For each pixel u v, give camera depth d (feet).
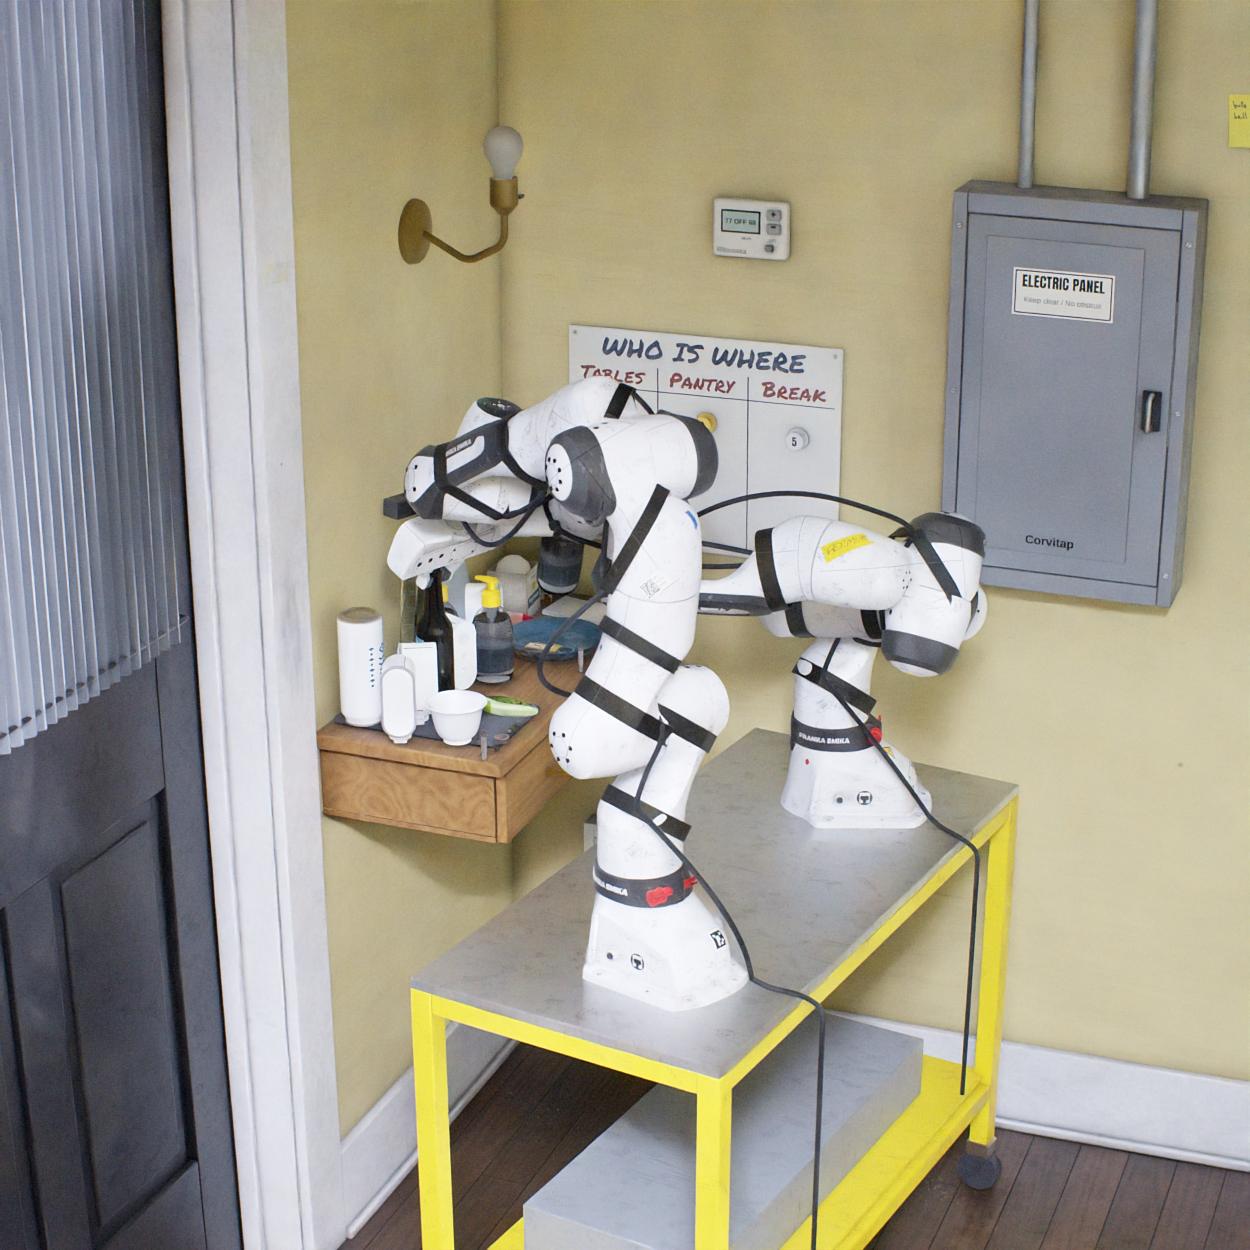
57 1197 10.470
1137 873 12.724
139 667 10.481
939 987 13.389
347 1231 12.442
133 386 10.182
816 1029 12.425
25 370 9.380
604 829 10.098
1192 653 12.210
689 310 12.594
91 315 9.762
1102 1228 12.505
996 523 11.990
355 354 11.453
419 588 12.468
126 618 10.331
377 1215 12.668
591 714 9.725
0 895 9.794
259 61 10.103
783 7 11.864
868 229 12.094
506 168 11.505
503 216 11.626
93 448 9.957
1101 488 11.730
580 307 12.813
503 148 11.431
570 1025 9.872
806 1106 11.725
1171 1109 13.046
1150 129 11.273
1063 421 11.688
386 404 11.834
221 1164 11.895
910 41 11.691
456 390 12.578
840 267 12.215
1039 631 12.477
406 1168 13.002
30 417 9.449
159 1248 11.392
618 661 9.726
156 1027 11.172
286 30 10.409
